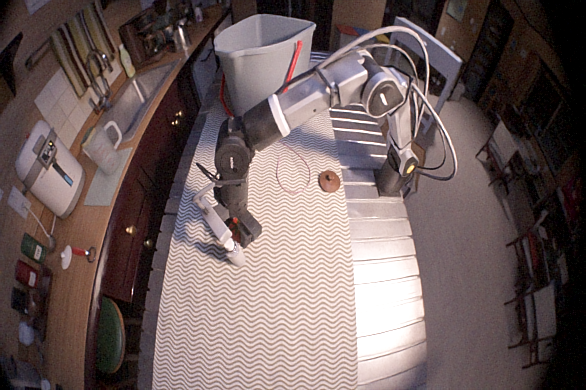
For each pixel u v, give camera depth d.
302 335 0.360
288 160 0.581
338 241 0.455
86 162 0.524
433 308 0.911
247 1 1.860
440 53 1.110
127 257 0.499
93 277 0.312
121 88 0.799
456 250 1.069
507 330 0.545
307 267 0.431
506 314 0.625
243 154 0.264
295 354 0.341
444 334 0.799
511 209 1.115
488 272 0.893
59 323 0.227
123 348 0.457
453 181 1.390
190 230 0.486
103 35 0.539
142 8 0.848
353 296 0.390
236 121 0.276
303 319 0.376
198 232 0.483
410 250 0.424
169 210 0.519
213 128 0.673
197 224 0.494
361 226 0.470
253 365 0.332
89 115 0.616
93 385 0.198
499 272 0.847
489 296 0.792
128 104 0.813
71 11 0.306
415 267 0.401
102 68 0.612
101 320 0.466
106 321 0.468
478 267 0.948
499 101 1.727
